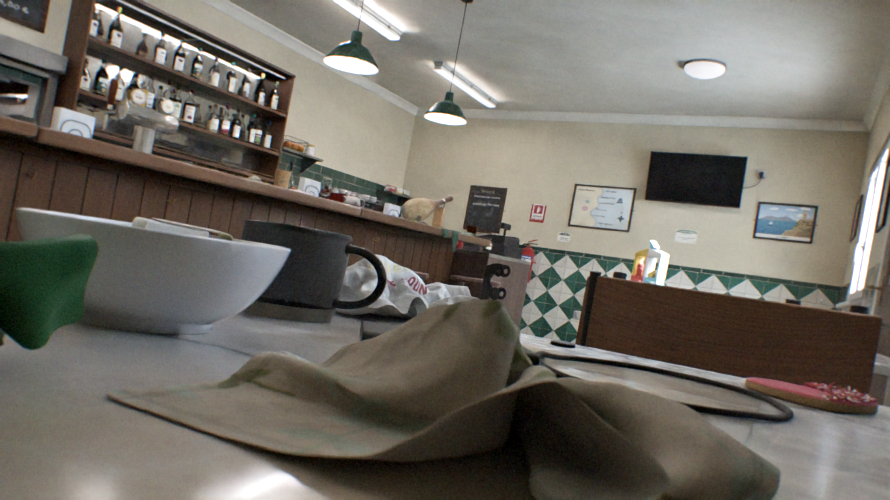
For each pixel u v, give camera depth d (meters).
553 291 7.186
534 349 0.586
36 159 2.310
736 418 0.385
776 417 0.399
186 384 0.257
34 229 0.335
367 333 0.440
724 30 4.458
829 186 6.057
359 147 7.328
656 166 6.623
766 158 6.323
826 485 0.264
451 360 0.241
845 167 6.012
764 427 0.376
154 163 2.383
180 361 0.303
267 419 0.226
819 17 4.052
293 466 0.186
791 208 6.176
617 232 6.921
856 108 5.628
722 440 0.216
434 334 0.255
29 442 0.173
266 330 0.445
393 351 0.279
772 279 6.204
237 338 0.393
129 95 2.853
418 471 0.199
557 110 7.222
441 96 7.398
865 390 0.862
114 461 0.169
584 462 0.214
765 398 0.476
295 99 6.340
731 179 6.303
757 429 0.366
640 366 0.552
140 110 2.842
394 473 0.194
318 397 0.260
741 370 0.956
